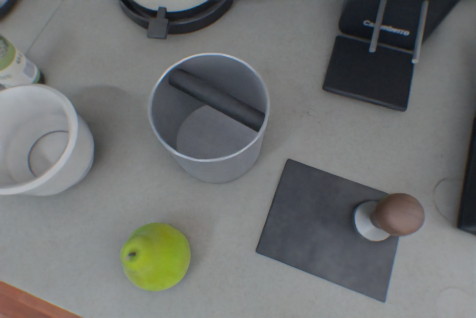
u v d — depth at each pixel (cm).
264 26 44.5
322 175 37.2
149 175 37.9
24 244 35.5
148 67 42.5
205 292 33.8
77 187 37.5
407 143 38.9
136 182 37.6
